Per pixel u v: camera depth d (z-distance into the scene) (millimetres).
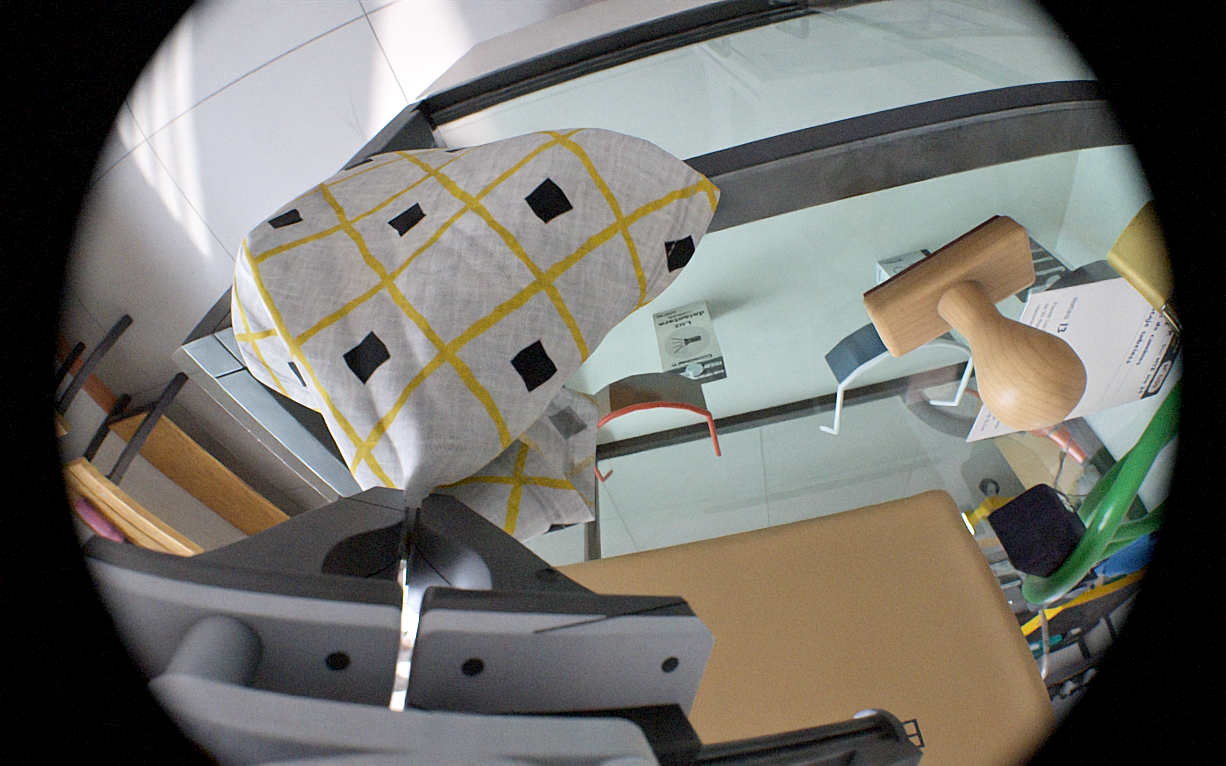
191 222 1049
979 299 162
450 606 62
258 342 183
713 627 282
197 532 1624
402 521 107
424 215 159
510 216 148
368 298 147
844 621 264
